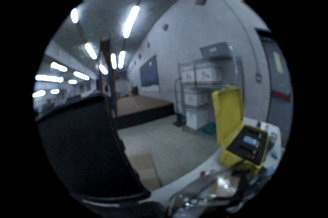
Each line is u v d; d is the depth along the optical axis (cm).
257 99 79.3
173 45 236.9
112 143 15.5
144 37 420.0
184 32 179.7
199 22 126.2
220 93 35.7
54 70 173.2
